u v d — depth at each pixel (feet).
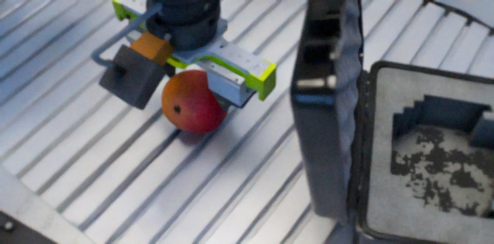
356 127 1.572
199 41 1.467
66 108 1.967
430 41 2.270
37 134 1.886
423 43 2.226
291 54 2.208
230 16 2.327
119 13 1.661
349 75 1.357
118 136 1.882
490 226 1.410
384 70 1.800
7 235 1.520
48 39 2.221
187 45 1.464
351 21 1.516
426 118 1.827
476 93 1.733
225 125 1.965
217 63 1.517
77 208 1.690
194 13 1.366
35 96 2.007
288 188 1.790
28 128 1.904
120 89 1.375
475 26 2.283
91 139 1.877
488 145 1.766
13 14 2.337
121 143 1.862
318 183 1.234
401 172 1.734
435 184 1.702
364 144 1.587
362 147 1.579
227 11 2.330
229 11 2.330
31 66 2.115
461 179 1.713
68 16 2.319
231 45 1.496
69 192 1.729
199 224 1.658
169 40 1.460
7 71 2.098
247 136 1.908
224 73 1.484
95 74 2.082
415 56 2.194
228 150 1.844
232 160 1.864
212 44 1.500
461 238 1.388
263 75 1.432
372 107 1.681
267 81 1.453
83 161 1.811
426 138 1.825
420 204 1.459
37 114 1.948
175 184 1.754
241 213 1.684
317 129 1.067
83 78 2.068
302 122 1.061
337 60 1.012
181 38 1.414
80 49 2.177
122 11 1.637
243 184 1.762
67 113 1.951
